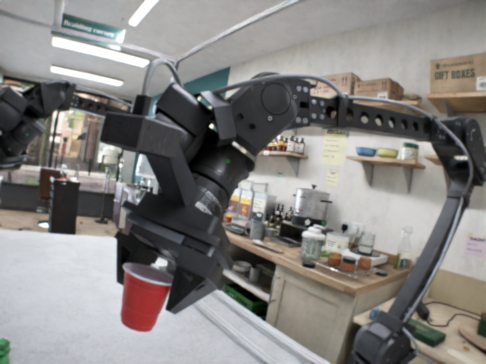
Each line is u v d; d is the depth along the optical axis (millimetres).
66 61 3517
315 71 2233
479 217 1197
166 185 254
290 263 1423
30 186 4644
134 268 264
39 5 1994
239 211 2564
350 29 1955
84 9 2073
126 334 642
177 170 238
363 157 1628
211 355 628
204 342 683
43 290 733
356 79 1766
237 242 1782
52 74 4216
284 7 869
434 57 1443
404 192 1576
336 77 1811
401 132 383
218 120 268
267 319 1524
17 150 530
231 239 1834
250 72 2937
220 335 731
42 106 526
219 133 269
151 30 2489
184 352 621
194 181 280
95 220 5175
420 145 1514
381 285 1258
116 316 716
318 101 336
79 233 4165
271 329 764
